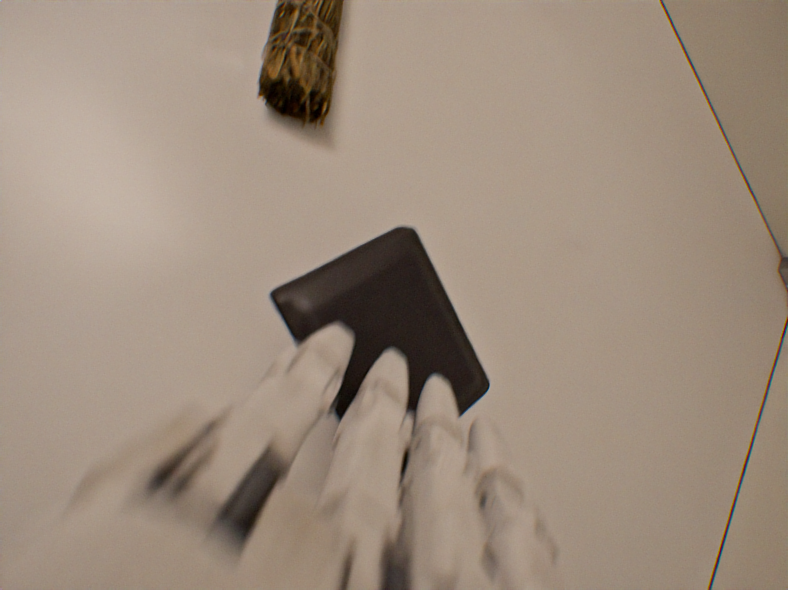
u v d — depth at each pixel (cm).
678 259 35.1
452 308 20.1
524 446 23.7
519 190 25.9
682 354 33.7
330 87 17.1
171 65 16.3
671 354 32.9
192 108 16.6
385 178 20.9
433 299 19.3
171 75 16.3
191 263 15.9
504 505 7.7
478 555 5.5
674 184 36.1
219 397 15.9
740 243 41.8
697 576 31.4
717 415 35.6
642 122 34.5
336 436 7.5
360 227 19.9
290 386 6.3
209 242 16.3
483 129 24.8
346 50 20.5
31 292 13.4
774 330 43.8
